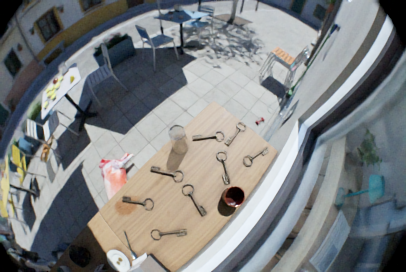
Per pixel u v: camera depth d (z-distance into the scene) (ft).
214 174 1.869
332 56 1.669
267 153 2.015
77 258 0.901
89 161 4.755
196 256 1.397
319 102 1.628
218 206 1.696
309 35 13.487
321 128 1.726
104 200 4.196
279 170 1.807
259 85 6.757
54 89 3.217
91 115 5.541
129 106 5.901
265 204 1.614
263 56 8.098
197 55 7.597
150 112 5.787
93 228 1.409
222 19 10.854
